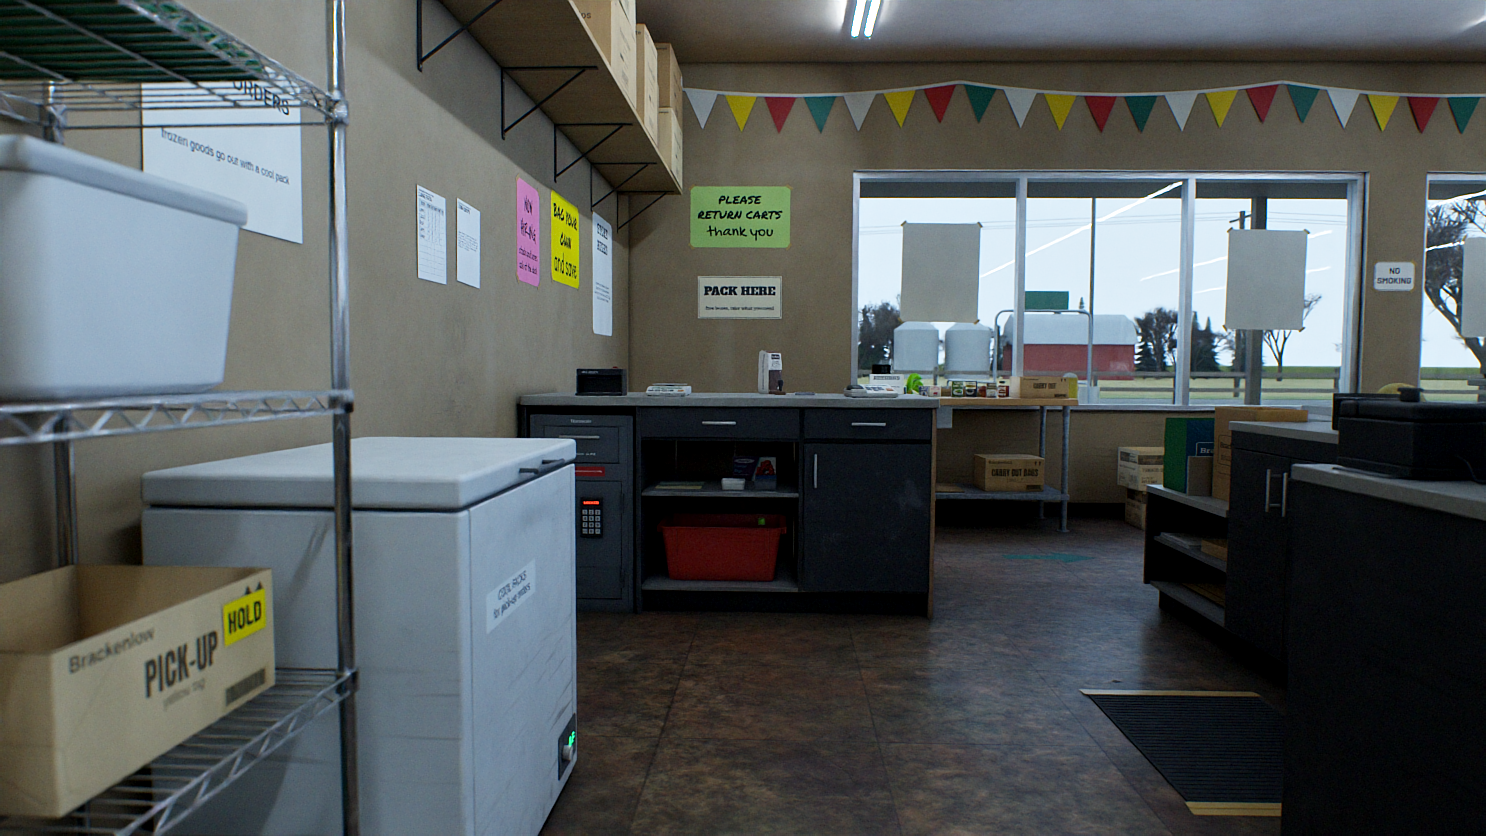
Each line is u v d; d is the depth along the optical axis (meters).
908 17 5.285
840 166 6.111
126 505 1.462
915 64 6.052
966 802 2.067
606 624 3.501
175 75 1.108
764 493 3.633
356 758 1.299
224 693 1.111
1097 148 6.034
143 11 0.852
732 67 6.102
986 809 2.033
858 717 2.575
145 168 1.494
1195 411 6.092
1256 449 2.906
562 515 2.043
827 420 3.576
